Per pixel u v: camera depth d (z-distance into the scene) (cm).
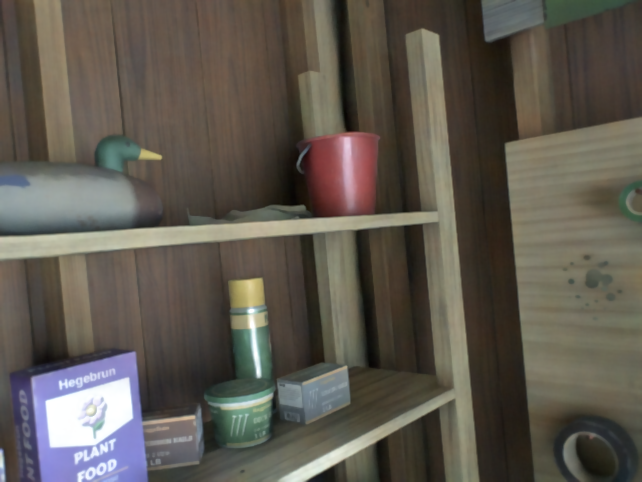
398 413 92.0
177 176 110.4
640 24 93.1
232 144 121.0
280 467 74.6
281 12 133.1
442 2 117.4
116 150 70.8
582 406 94.2
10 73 89.0
